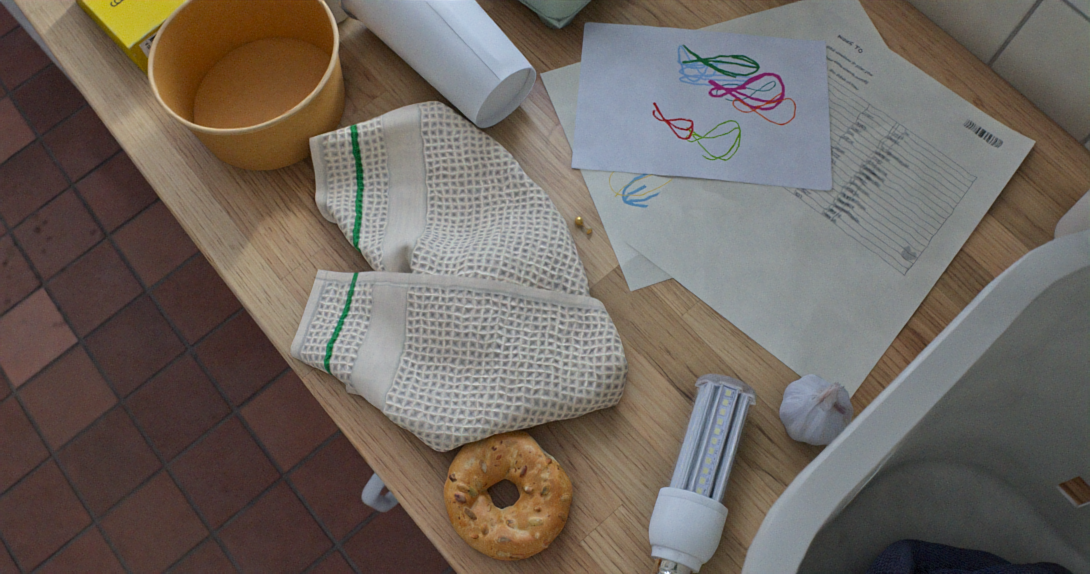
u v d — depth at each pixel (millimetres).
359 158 660
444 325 584
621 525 574
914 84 696
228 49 703
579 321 598
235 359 1557
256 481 1477
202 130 601
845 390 573
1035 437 524
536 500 555
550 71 703
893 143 675
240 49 706
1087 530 538
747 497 579
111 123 693
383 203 655
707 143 676
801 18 721
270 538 1442
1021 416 514
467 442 565
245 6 675
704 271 638
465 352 580
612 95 693
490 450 567
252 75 697
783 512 342
